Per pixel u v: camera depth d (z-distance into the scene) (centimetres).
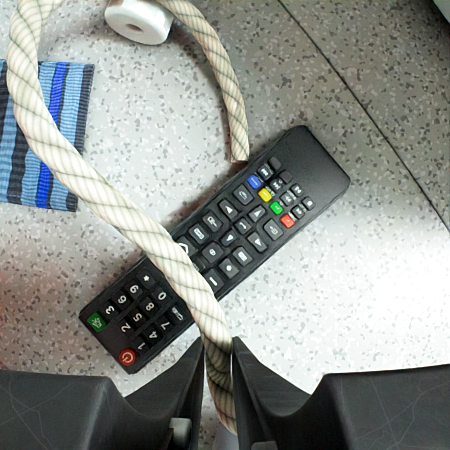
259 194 18.2
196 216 18.4
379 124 20.2
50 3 11.6
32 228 20.4
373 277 20.4
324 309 20.5
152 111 20.2
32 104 10.2
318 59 20.1
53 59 20.1
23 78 10.3
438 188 20.3
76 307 20.5
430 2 20.0
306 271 20.4
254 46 20.1
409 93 20.1
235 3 20.0
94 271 20.5
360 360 20.6
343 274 20.4
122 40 20.1
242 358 10.5
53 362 20.6
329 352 20.6
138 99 20.2
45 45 20.1
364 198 20.3
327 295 20.5
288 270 20.4
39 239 20.4
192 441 9.5
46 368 20.6
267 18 20.0
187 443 6.0
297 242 20.4
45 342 20.6
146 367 20.6
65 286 20.5
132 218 10.9
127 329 18.3
